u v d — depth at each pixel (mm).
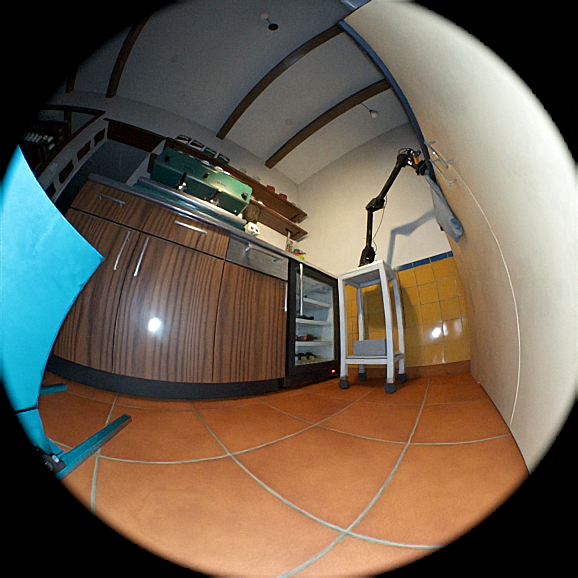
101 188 390
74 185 1161
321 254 1919
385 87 887
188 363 592
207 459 229
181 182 787
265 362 858
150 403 417
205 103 1194
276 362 906
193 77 787
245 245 947
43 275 62
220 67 760
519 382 104
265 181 2117
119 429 180
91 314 345
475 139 131
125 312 457
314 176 2414
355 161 1853
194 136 1406
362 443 325
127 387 410
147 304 532
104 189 404
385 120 1383
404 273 1203
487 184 181
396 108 1164
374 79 871
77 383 230
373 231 1498
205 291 730
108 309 406
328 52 644
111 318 408
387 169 1480
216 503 102
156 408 399
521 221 106
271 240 1946
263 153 2084
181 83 808
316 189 2289
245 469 223
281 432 428
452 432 217
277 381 953
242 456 274
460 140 190
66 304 117
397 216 1334
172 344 568
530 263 104
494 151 97
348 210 1778
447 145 274
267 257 1043
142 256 546
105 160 1168
